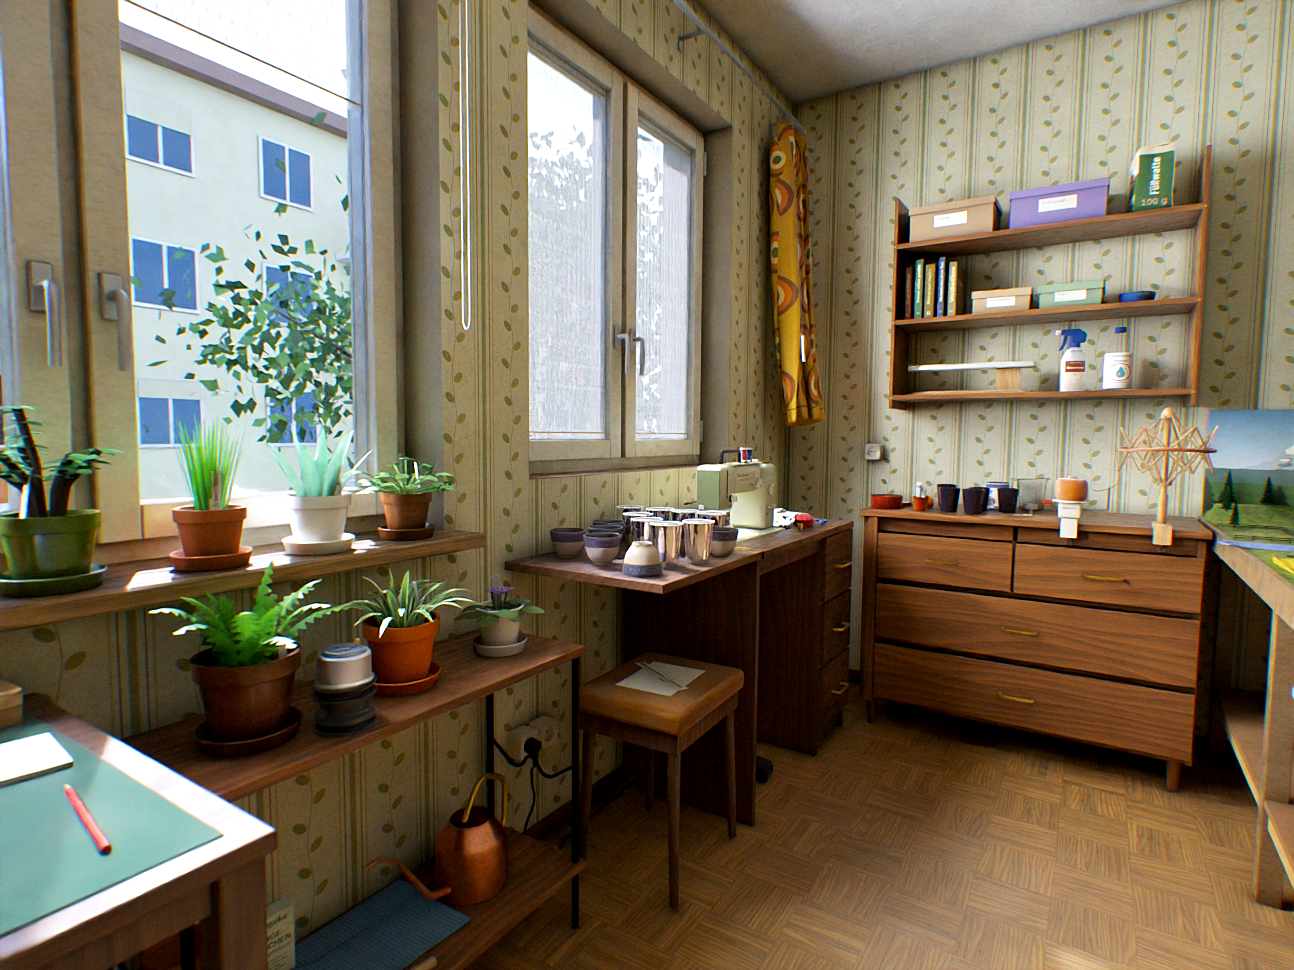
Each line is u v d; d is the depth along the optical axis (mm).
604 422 2184
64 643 960
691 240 2577
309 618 1061
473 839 1365
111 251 1067
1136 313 2335
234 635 1027
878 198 2859
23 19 969
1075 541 2189
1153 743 2088
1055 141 2515
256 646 980
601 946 1451
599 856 1759
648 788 1946
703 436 2704
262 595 1017
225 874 574
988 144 2632
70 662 967
